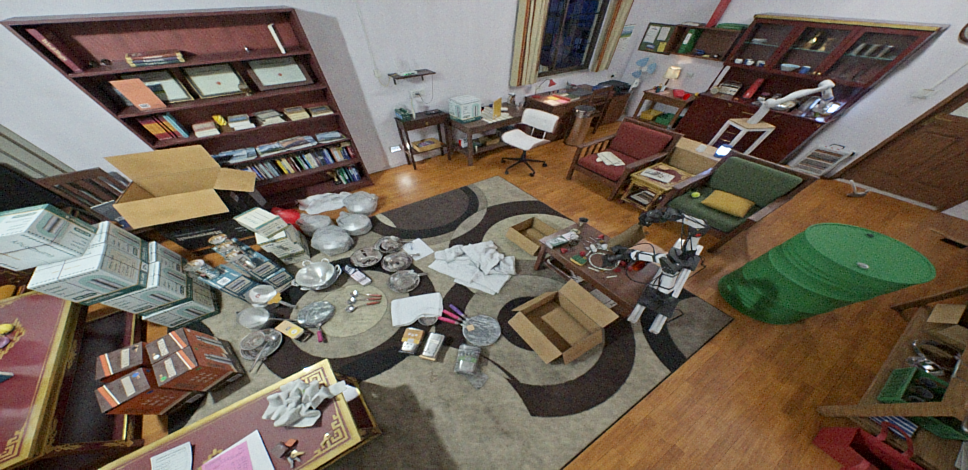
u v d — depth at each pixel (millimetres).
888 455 1526
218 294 2458
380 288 2500
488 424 1748
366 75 2993
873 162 3529
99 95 2027
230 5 2155
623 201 3385
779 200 2546
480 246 2740
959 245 2858
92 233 1789
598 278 1963
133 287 1788
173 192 2589
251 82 2541
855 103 3325
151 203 2204
